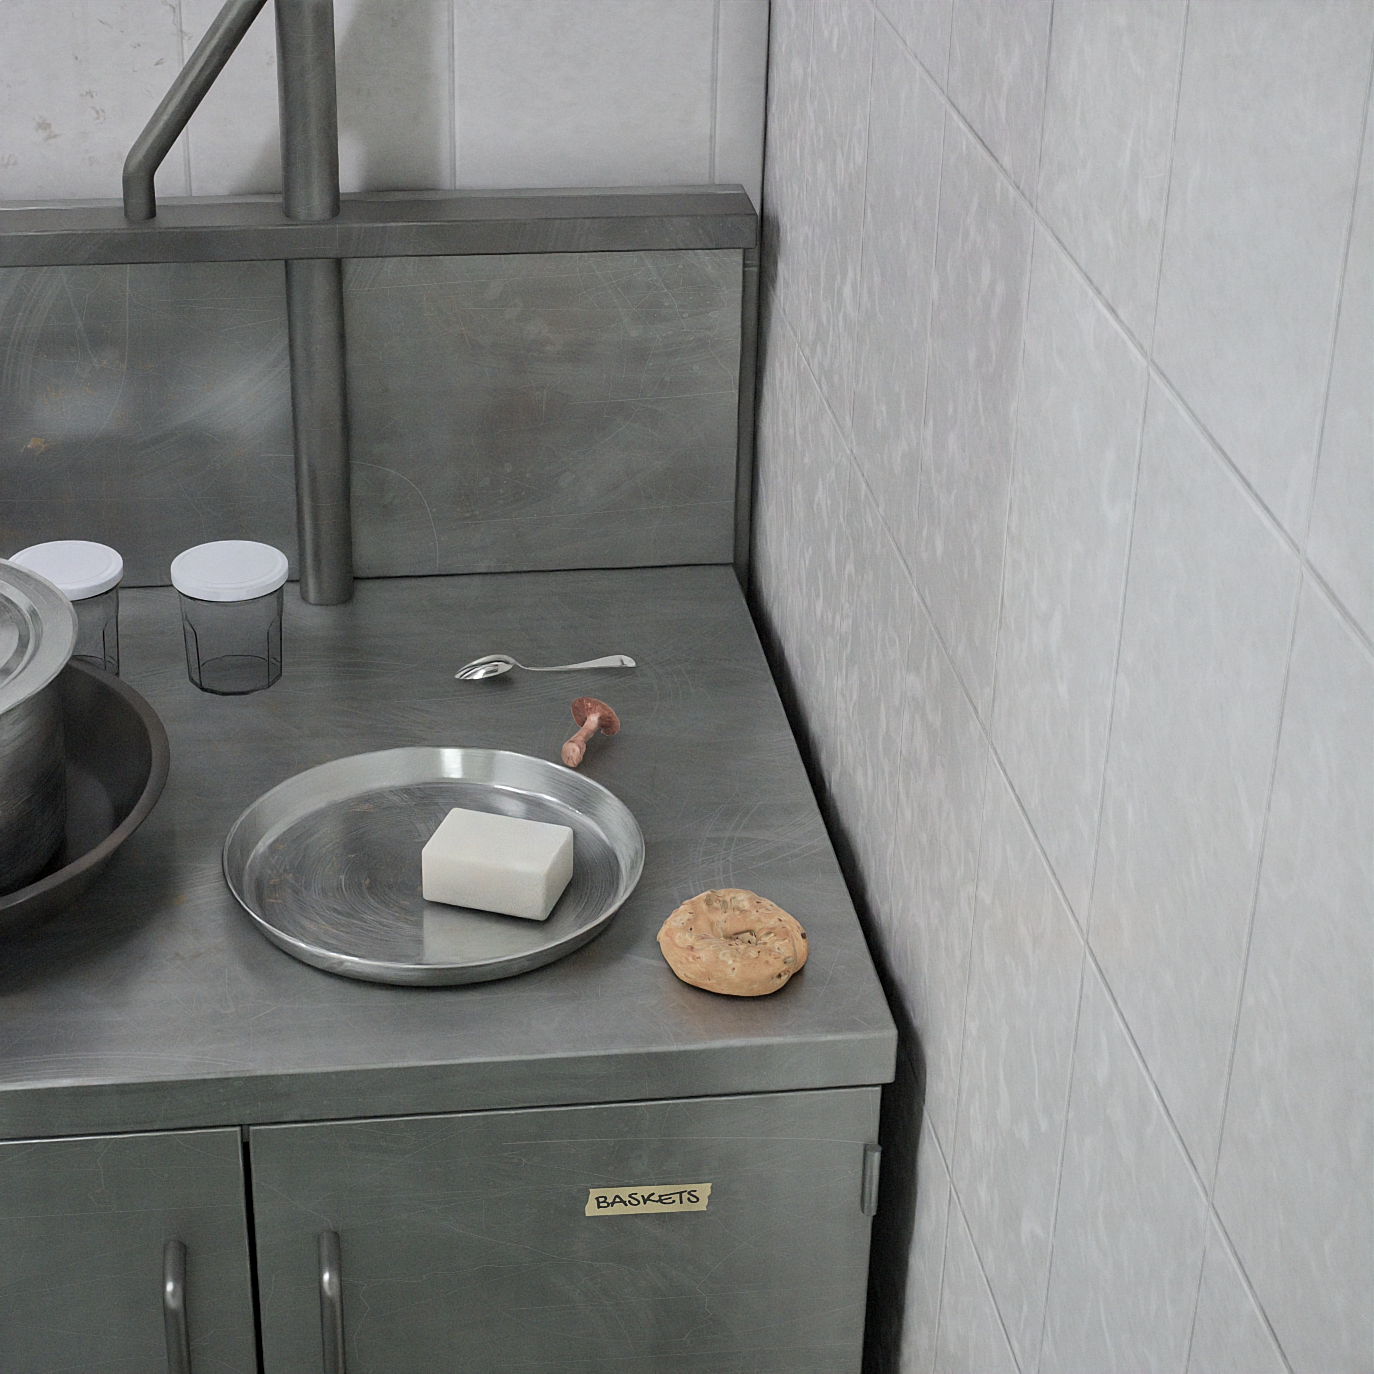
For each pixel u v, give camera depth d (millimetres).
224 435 2148
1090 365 1289
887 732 1785
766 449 2201
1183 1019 1192
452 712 2031
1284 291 1031
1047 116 1342
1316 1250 1041
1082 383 1304
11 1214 1672
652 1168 1722
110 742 1912
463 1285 1745
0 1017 1679
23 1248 1685
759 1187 1740
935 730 1646
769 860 1860
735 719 2031
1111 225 1246
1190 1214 1194
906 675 1720
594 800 1893
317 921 1779
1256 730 1084
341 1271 1686
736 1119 1713
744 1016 1699
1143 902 1244
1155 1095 1238
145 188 2014
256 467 2164
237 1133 1666
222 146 2084
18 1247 1684
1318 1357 1043
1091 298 1283
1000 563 1474
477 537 2219
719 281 2145
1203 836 1155
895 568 1738
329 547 2155
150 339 2103
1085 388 1299
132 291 2084
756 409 2241
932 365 1611
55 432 2128
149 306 2091
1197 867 1165
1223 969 1136
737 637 2148
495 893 1778
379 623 2154
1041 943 1424
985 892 1540
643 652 2122
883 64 1706
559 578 2232
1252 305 1066
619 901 1763
